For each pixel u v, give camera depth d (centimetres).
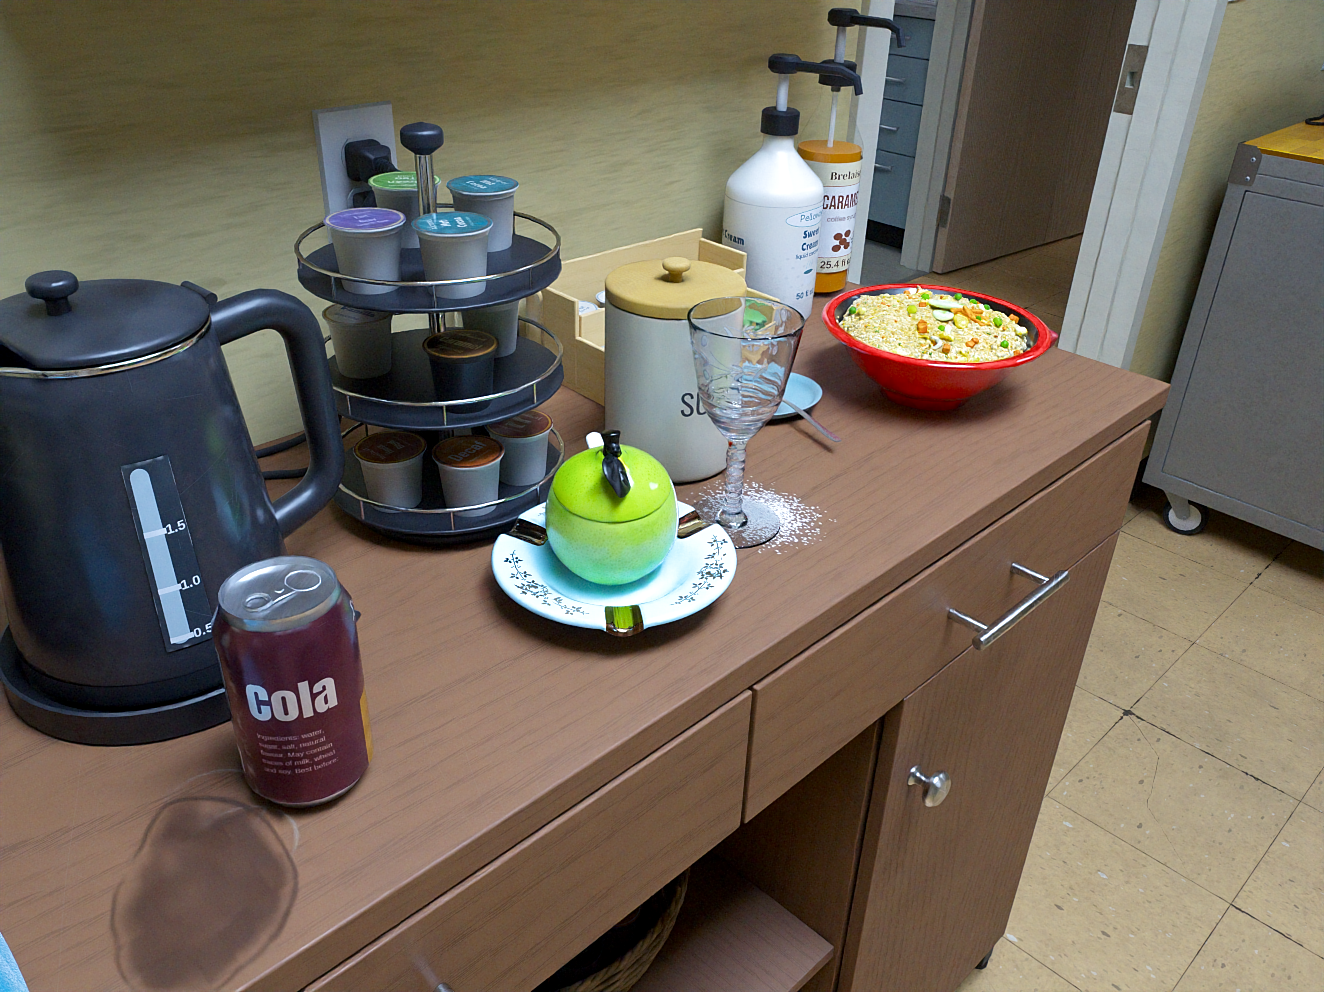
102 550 56.1
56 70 70.8
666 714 64.1
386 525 76.7
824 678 76.8
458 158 95.0
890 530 82.5
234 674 51.7
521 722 62.9
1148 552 249.4
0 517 56.2
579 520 69.2
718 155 118.3
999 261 432.5
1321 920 162.4
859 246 142.2
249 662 50.8
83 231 75.7
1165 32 198.8
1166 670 212.5
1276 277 217.2
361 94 86.4
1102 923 160.7
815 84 125.3
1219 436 236.1
